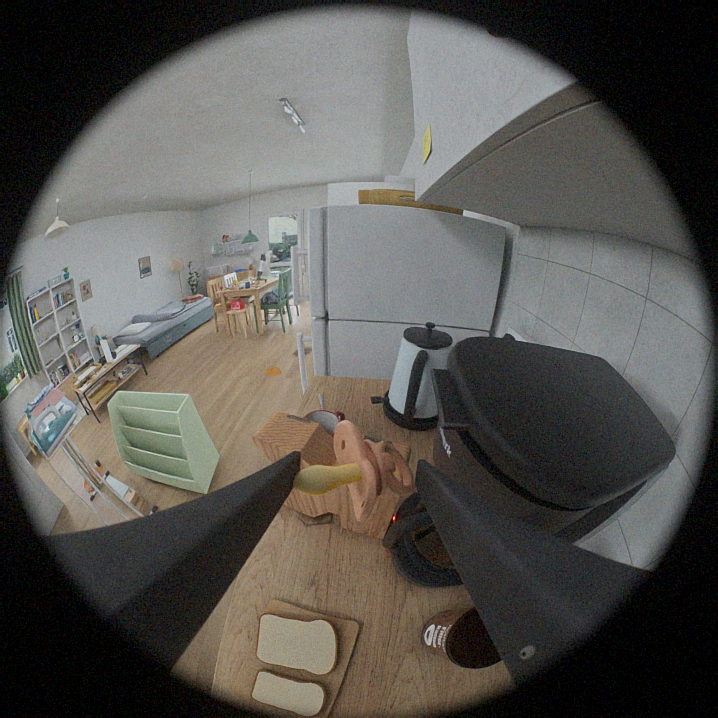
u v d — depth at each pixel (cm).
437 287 62.5
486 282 59.7
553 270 36.3
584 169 6.9
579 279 28.2
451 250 56.5
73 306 141.8
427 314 67.0
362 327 70.8
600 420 9.4
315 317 74.1
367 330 71.2
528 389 13.1
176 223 353.6
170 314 290.7
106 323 228.2
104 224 158.3
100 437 122.0
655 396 10.7
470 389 13.3
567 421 10.0
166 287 382.1
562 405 11.4
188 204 328.4
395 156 229.2
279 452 26.2
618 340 19.6
